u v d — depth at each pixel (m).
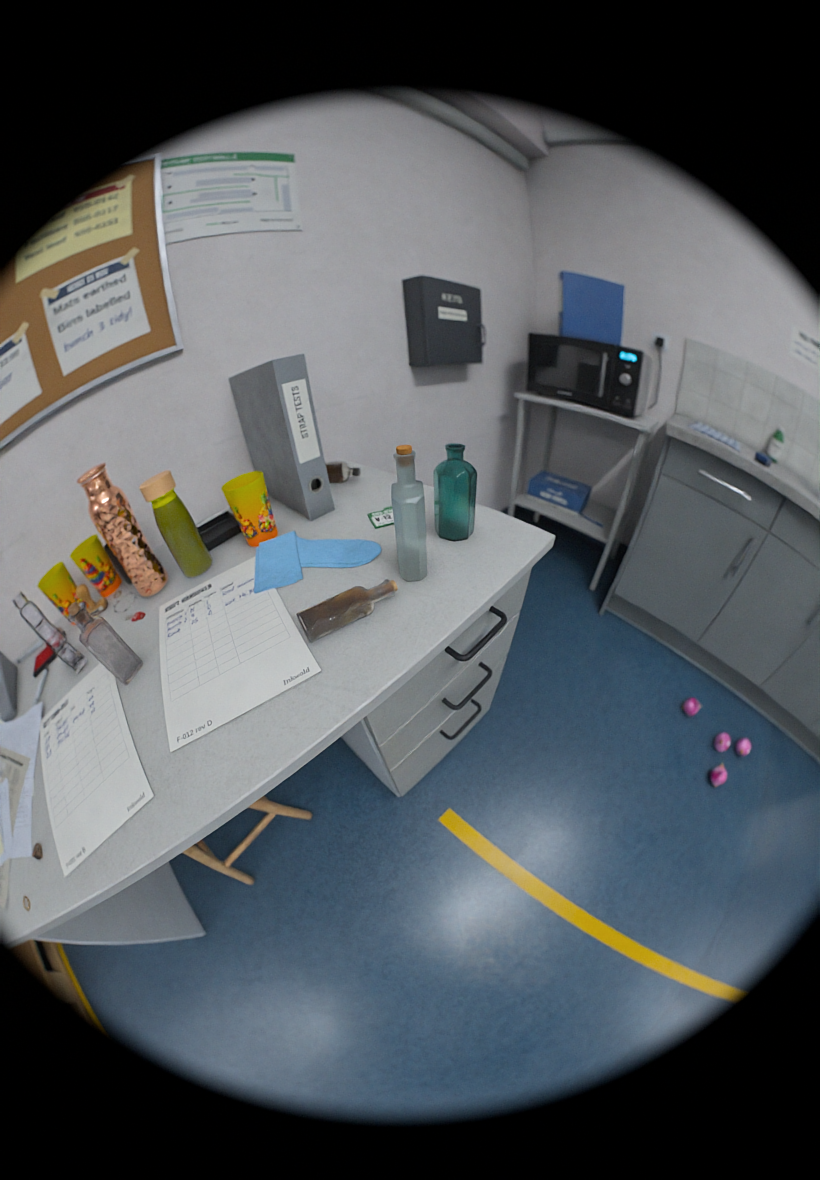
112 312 0.257
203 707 0.310
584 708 0.985
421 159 0.290
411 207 0.448
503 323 0.998
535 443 1.603
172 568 0.538
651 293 0.599
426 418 1.046
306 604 0.424
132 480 0.514
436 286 0.639
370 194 0.364
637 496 1.302
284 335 0.568
